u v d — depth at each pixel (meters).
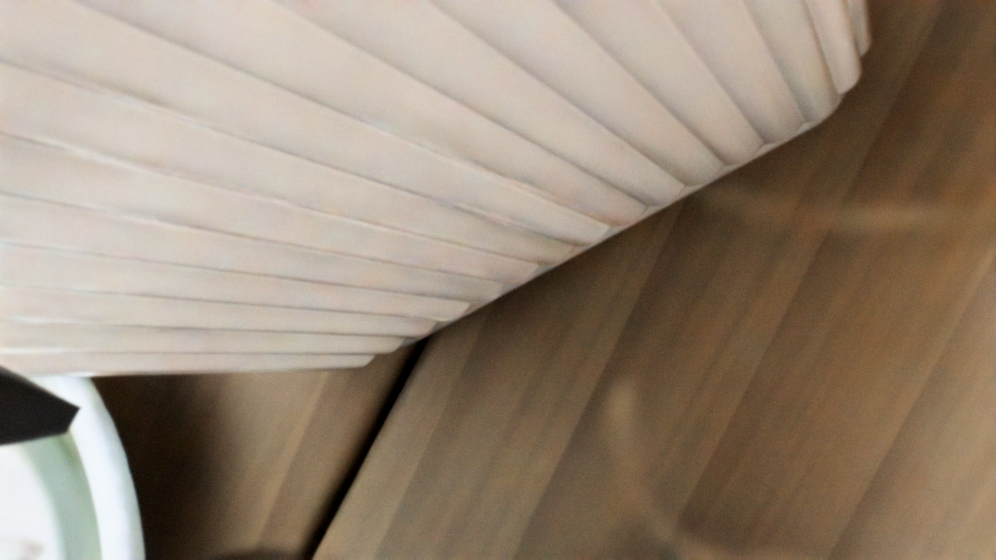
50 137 0.055
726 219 0.138
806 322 0.134
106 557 0.140
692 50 0.084
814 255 0.134
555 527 0.144
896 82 0.132
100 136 0.057
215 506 0.164
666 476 0.139
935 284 0.129
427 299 0.121
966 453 0.126
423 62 0.065
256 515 0.161
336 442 0.157
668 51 0.080
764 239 0.137
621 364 0.142
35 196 0.060
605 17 0.070
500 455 0.148
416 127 0.073
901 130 0.131
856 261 0.132
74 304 0.077
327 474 0.158
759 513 0.134
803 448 0.133
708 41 0.082
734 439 0.136
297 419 0.160
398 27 0.059
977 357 0.126
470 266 0.113
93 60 0.050
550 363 0.146
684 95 0.091
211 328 0.095
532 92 0.077
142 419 0.170
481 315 0.150
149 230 0.072
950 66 0.130
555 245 0.122
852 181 0.133
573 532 0.143
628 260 0.143
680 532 0.138
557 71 0.074
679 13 0.075
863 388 0.131
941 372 0.128
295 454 0.160
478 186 0.091
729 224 0.138
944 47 0.130
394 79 0.066
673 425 0.139
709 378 0.138
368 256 0.095
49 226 0.064
